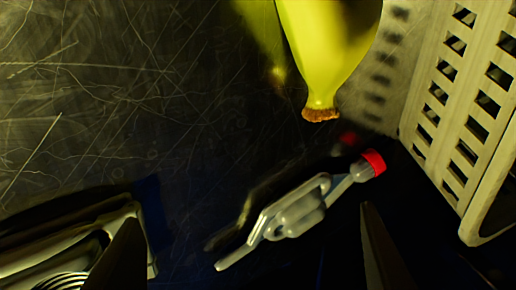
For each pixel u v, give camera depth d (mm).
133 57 210
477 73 271
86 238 239
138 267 121
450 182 317
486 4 253
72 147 223
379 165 343
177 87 232
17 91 192
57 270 226
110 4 190
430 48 307
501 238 1116
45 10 179
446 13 285
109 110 220
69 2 181
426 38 309
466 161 297
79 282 258
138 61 212
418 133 342
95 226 239
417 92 331
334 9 190
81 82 205
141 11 199
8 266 218
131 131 234
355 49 216
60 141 217
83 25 190
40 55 188
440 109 310
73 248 234
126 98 221
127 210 249
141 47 209
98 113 218
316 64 220
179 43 217
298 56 220
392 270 94
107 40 199
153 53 214
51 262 227
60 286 256
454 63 288
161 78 224
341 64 220
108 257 110
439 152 321
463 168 301
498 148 258
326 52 211
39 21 180
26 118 202
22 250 223
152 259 284
